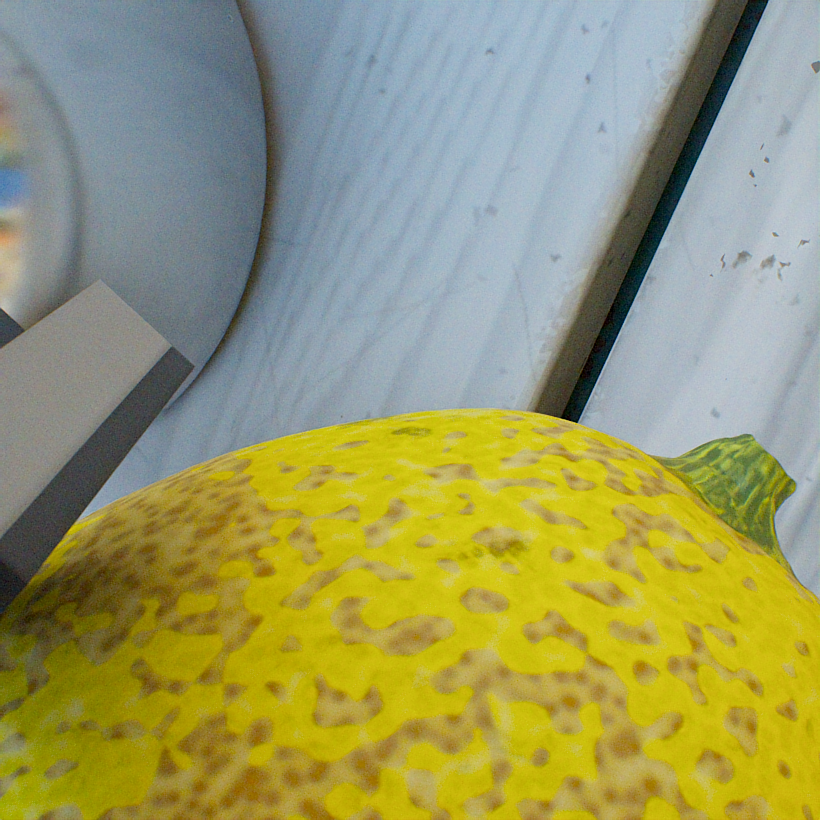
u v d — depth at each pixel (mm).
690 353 207
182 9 214
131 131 201
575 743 72
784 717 78
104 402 66
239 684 74
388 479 85
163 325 220
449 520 81
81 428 62
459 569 78
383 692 73
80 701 76
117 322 76
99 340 72
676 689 75
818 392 200
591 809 71
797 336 200
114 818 71
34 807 73
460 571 78
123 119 199
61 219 192
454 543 79
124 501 93
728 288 203
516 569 78
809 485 203
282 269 235
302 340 235
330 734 71
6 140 184
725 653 78
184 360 80
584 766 72
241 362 241
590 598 78
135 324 79
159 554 83
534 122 212
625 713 74
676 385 209
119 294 207
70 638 80
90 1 198
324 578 78
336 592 77
